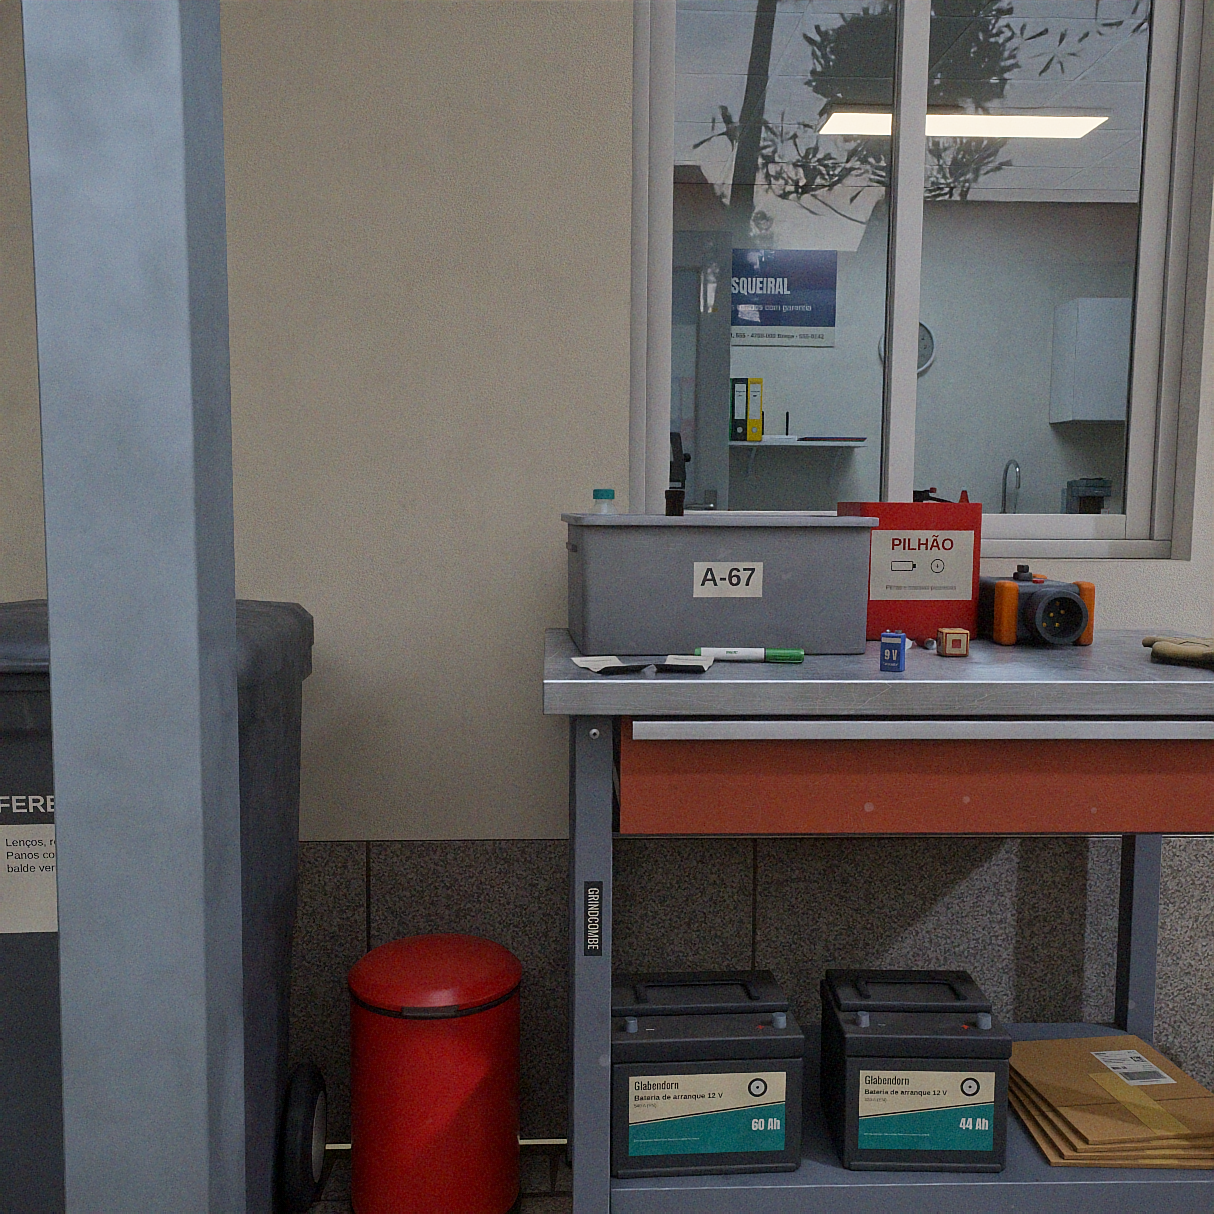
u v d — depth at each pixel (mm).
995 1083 1488
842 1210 1469
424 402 1841
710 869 1933
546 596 1878
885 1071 1487
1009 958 1972
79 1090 842
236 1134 925
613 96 1813
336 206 1807
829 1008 1581
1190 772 1423
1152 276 1952
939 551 1726
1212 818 1429
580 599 1553
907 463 1960
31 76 778
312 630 1694
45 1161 1395
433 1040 1629
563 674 1376
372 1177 1673
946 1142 1495
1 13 1759
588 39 1803
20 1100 1380
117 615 812
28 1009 1359
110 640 814
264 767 1455
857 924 1954
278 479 1840
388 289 1822
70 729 818
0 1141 1386
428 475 1851
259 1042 1518
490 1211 1690
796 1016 1963
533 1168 1879
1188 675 1411
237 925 922
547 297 1835
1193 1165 1513
